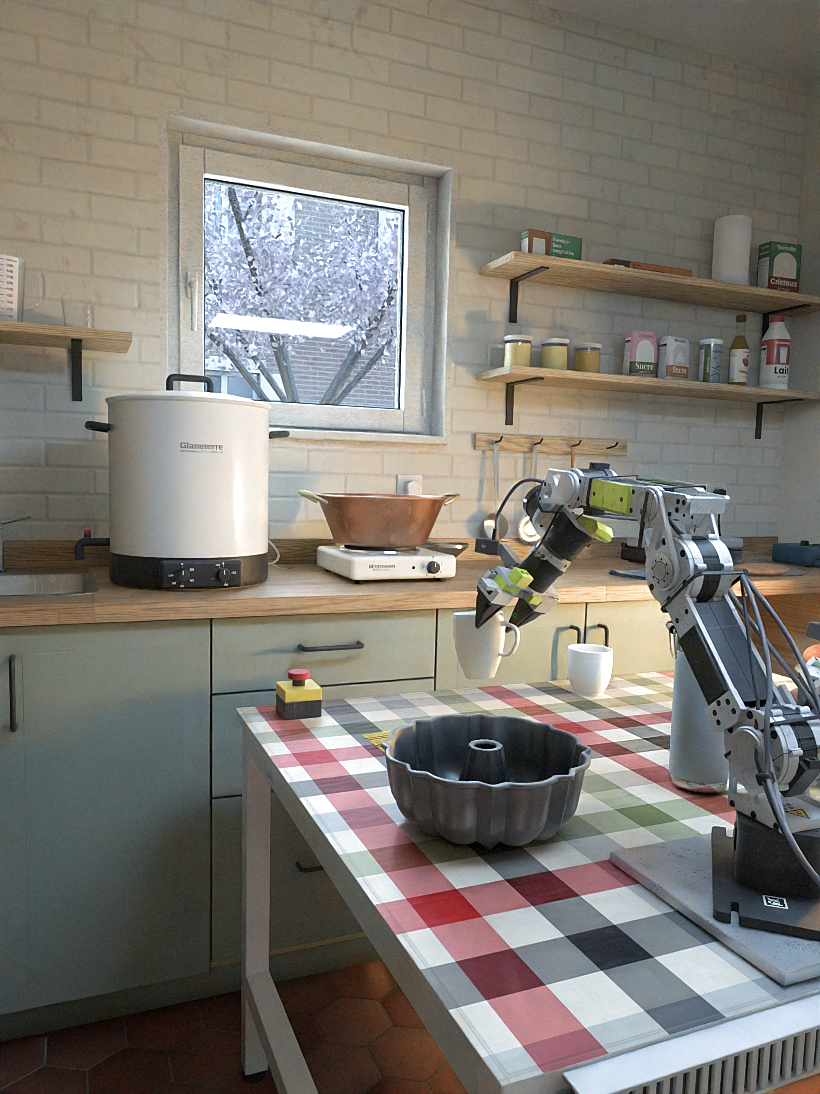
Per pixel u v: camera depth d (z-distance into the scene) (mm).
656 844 945
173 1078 1541
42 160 1952
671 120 2619
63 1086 1511
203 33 2059
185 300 2176
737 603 955
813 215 2806
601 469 1163
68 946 1586
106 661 1557
